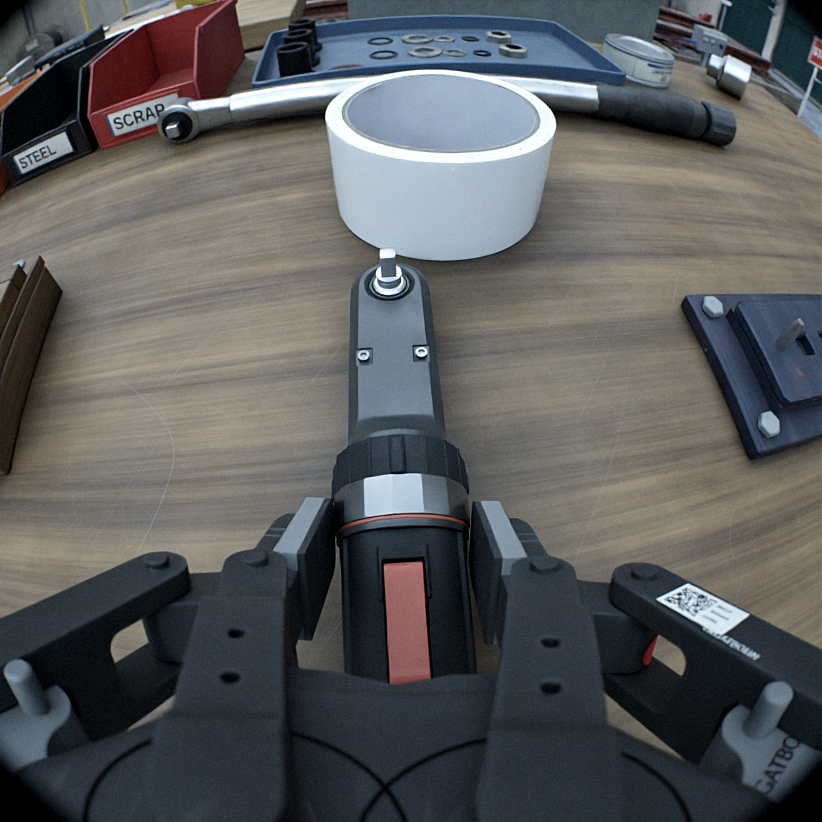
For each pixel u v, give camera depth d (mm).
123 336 188
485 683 53
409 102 220
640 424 163
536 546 102
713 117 261
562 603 69
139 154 278
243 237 218
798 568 129
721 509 145
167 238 222
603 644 73
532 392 171
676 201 237
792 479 148
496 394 171
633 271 204
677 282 201
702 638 54
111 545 141
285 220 223
